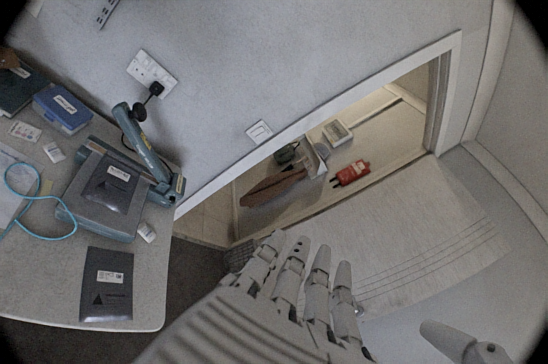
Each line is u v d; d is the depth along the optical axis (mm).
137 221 385
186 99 523
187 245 1341
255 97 574
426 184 967
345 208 1248
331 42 457
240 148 735
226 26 382
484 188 790
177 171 679
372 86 580
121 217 351
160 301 377
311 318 68
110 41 317
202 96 530
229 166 799
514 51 333
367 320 910
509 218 625
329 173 1618
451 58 482
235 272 1512
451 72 534
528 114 410
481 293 590
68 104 309
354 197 1245
